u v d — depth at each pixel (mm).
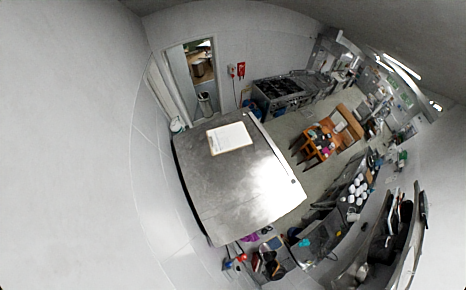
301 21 1318
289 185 745
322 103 3487
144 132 553
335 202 1273
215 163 832
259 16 1178
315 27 1458
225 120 1007
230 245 1038
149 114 700
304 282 476
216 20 1092
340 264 452
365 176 1338
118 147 296
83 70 109
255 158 847
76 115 108
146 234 227
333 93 3649
